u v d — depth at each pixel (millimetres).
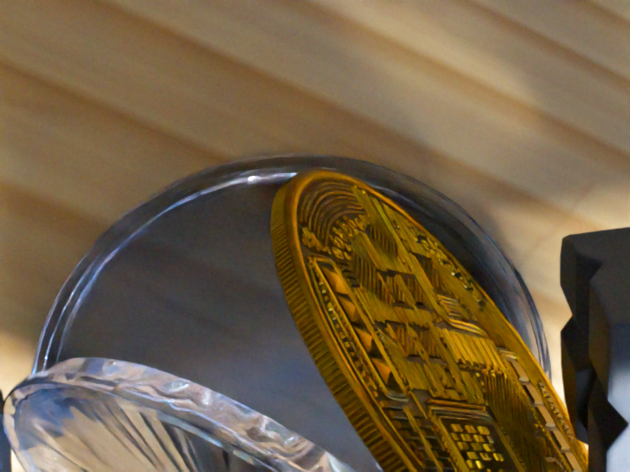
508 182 138
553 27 135
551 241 140
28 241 134
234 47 132
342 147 136
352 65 134
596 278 114
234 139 134
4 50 130
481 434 114
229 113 133
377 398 104
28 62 130
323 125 135
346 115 135
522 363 133
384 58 134
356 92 134
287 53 133
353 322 109
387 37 134
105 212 134
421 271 127
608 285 113
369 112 135
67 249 135
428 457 104
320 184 120
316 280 108
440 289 128
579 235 120
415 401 109
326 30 133
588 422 120
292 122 134
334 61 134
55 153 132
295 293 105
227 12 131
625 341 109
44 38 130
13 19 129
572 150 138
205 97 133
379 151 136
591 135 138
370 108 135
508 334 135
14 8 129
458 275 135
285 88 134
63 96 131
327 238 114
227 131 134
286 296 106
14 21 129
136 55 131
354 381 102
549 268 141
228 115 133
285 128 134
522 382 130
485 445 113
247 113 134
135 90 132
